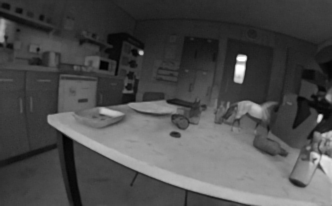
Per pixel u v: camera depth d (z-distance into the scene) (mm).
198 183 178
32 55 1143
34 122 946
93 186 927
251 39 2097
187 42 2134
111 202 824
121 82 2119
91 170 1111
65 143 322
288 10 1246
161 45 2754
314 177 183
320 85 198
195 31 2475
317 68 1517
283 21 1530
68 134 269
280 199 138
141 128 361
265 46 2051
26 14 902
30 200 573
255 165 236
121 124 362
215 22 2312
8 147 718
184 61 2198
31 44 1086
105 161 1312
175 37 2628
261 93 2218
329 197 121
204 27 2402
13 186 596
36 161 946
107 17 2072
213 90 2527
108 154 229
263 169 221
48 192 702
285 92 1811
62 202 676
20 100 768
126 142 262
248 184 173
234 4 1616
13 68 669
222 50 2360
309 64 1570
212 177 188
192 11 2149
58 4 1196
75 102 1403
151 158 220
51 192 714
